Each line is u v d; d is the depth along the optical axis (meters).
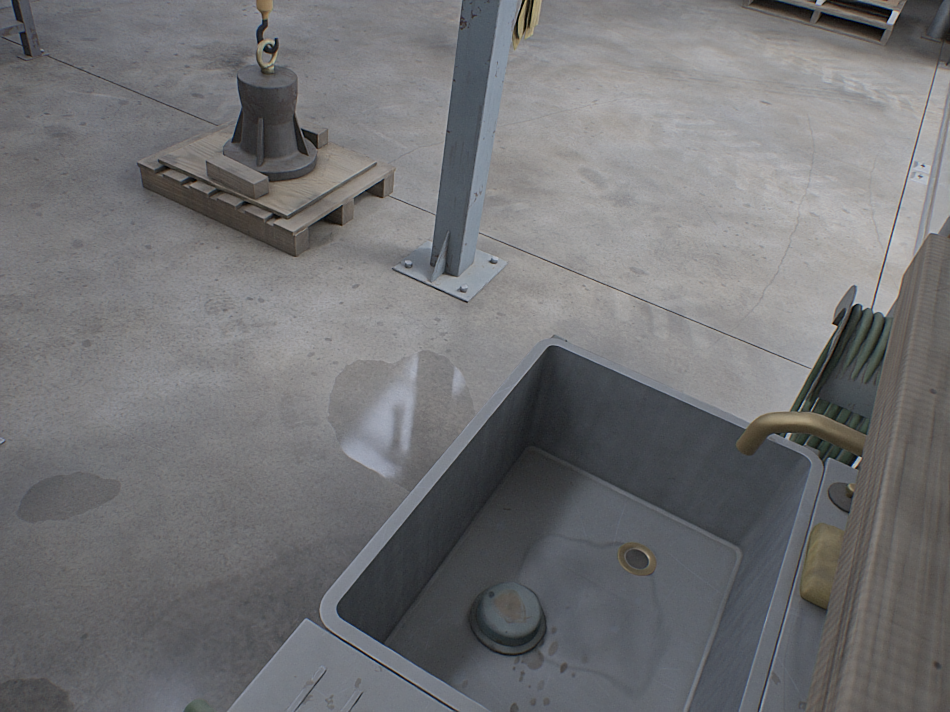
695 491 1.405
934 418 0.426
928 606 0.330
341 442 2.294
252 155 3.100
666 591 1.333
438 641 1.211
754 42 5.769
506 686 1.170
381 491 2.176
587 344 2.793
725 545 1.424
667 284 3.154
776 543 1.192
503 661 1.200
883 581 0.337
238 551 1.974
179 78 4.046
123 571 1.892
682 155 4.109
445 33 5.073
